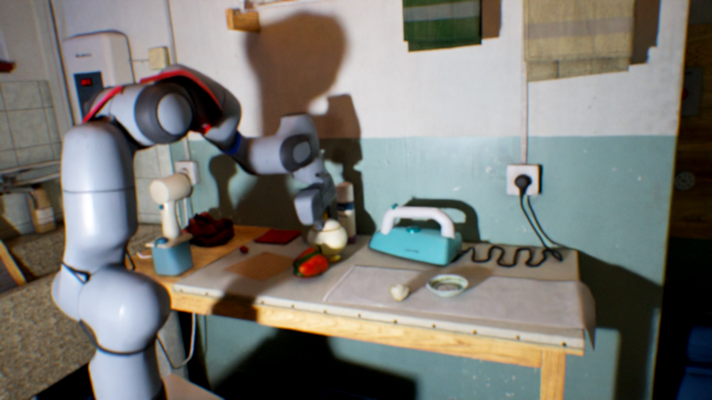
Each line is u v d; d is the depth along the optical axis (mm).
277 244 1512
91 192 740
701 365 1569
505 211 1376
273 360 1863
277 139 1140
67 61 1738
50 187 1976
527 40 1110
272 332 1829
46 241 1817
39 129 1925
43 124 1939
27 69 1880
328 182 1350
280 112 1580
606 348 1361
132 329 733
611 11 1034
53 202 1990
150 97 757
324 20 1444
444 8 1166
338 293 1132
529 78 1157
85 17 1803
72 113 1956
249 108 1622
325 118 1523
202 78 902
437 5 1173
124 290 738
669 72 1142
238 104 978
